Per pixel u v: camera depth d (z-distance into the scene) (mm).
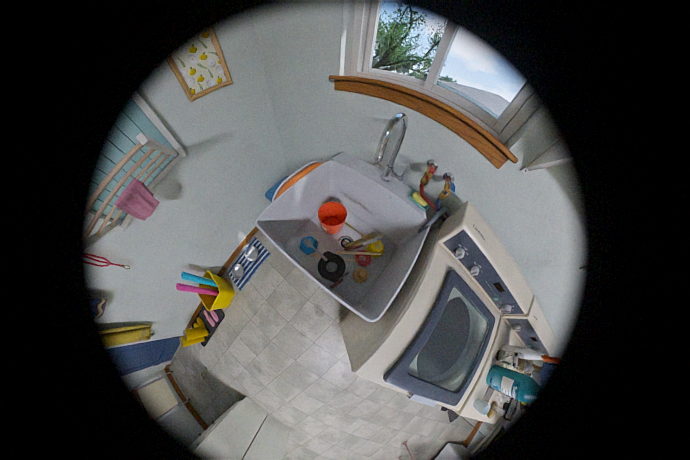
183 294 751
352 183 680
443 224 463
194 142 351
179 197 455
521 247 237
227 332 1002
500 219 286
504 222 274
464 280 390
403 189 573
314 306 1195
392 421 613
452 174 367
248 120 535
